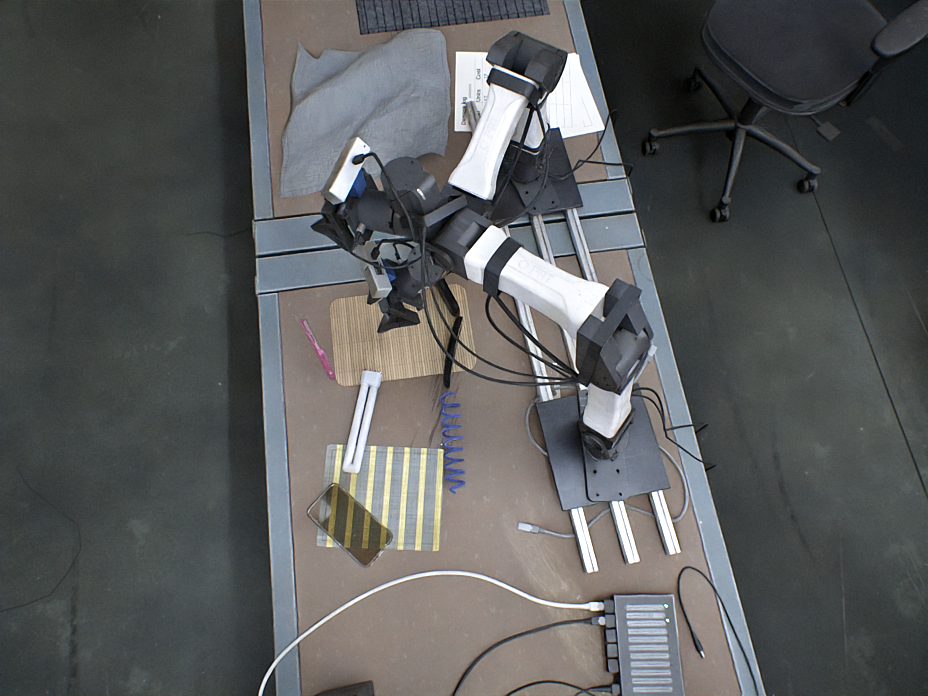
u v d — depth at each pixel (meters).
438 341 0.909
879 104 2.664
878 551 2.079
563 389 1.302
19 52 2.652
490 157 1.024
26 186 2.448
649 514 1.219
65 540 2.035
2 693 1.893
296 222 1.415
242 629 1.962
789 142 2.593
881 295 2.378
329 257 1.388
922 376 2.278
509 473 1.244
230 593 1.994
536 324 1.347
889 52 1.735
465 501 1.225
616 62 2.706
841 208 2.497
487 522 1.213
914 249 2.445
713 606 1.174
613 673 1.134
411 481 1.231
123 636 1.948
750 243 2.438
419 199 0.874
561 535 1.202
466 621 1.156
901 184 2.538
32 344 2.244
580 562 1.193
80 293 2.310
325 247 1.401
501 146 1.023
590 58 1.582
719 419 2.210
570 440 1.240
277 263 1.381
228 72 2.644
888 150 2.590
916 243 2.453
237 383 2.214
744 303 2.356
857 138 2.606
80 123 2.546
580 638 1.151
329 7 1.614
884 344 2.315
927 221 2.486
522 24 1.611
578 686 1.126
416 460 1.244
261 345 1.320
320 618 1.152
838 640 1.990
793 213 2.485
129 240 2.384
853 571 2.057
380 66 1.520
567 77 1.559
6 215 2.406
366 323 1.335
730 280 2.385
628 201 1.451
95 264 2.349
